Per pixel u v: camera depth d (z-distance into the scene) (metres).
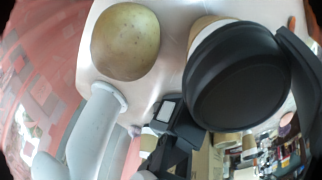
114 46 0.065
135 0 0.088
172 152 0.059
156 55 0.091
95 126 0.165
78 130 0.141
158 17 0.102
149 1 0.088
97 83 0.205
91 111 0.174
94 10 0.095
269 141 0.222
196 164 0.243
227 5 0.070
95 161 0.140
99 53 0.070
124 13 0.057
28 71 0.175
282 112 0.152
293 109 0.121
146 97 0.222
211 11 0.082
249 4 0.055
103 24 0.057
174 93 0.195
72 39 0.324
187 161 0.057
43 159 0.057
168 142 0.058
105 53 0.069
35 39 0.134
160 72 0.165
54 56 0.237
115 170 0.494
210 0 0.073
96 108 0.183
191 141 0.061
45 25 0.169
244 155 0.216
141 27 0.065
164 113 0.167
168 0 0.085
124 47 0.068
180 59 0.140
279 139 0.766
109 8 0.057
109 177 0.439
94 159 0.139
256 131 0.262
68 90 0.343
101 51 0.068
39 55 0.200
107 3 0.089
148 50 0.078
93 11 0.096
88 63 0.177
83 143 0.133
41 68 0.177
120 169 0.523
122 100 0.233
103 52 0.069
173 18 0.100
